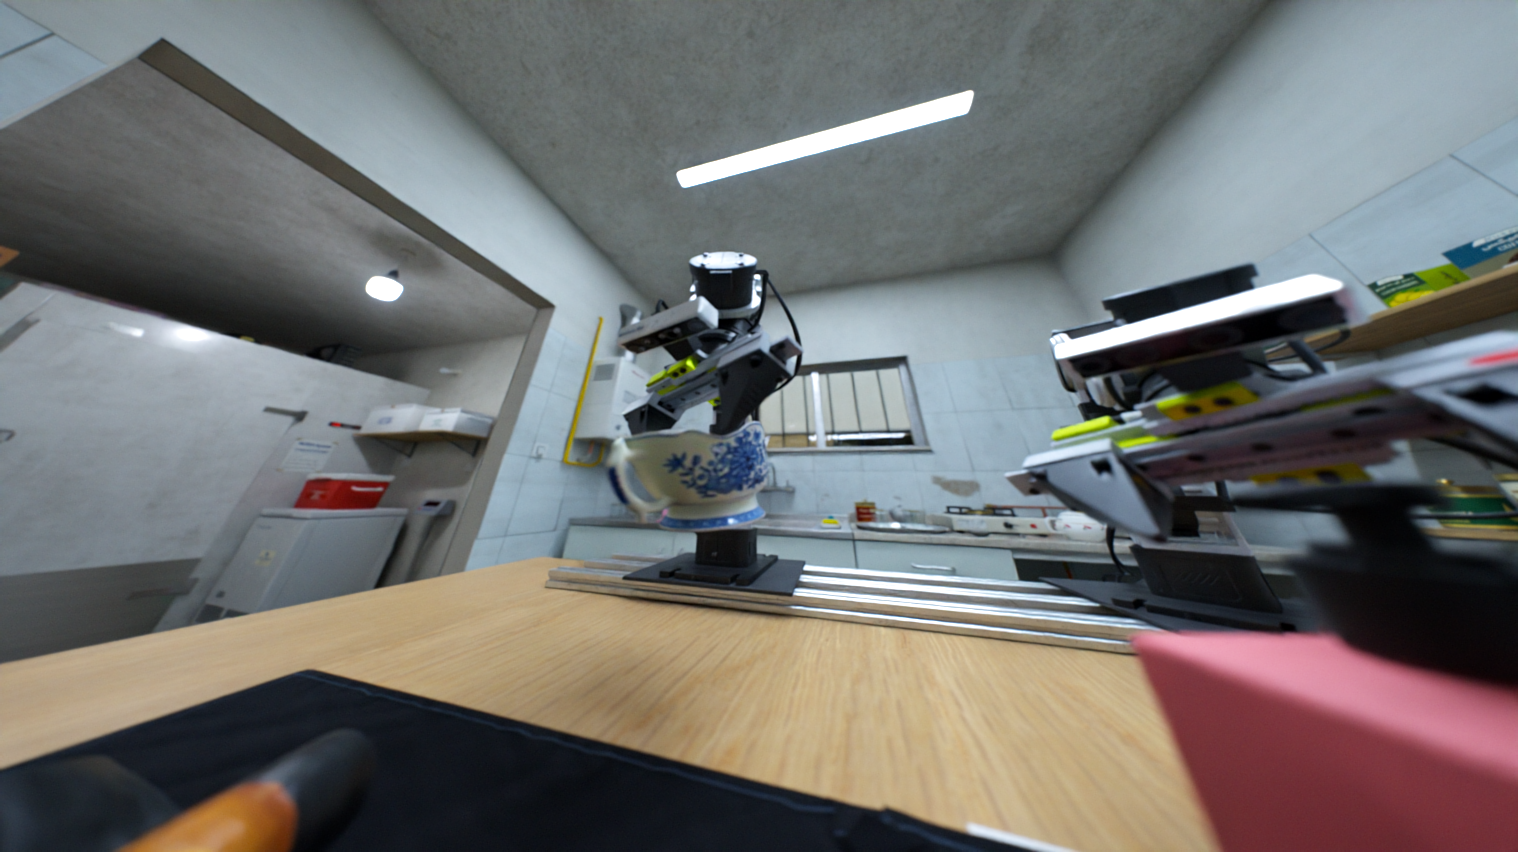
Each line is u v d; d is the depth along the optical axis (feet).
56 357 5.344
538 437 4.904
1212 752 0.268
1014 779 0.561
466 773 0.546
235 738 0.610
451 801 0.496
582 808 0.490
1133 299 0.725
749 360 0.760
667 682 0.828
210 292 8.682
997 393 5.813
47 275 8.119
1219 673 0.267
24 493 5.037
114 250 7.191
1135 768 0.590
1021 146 4.681
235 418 6.894
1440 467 2.638
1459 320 2.402
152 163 5.216
